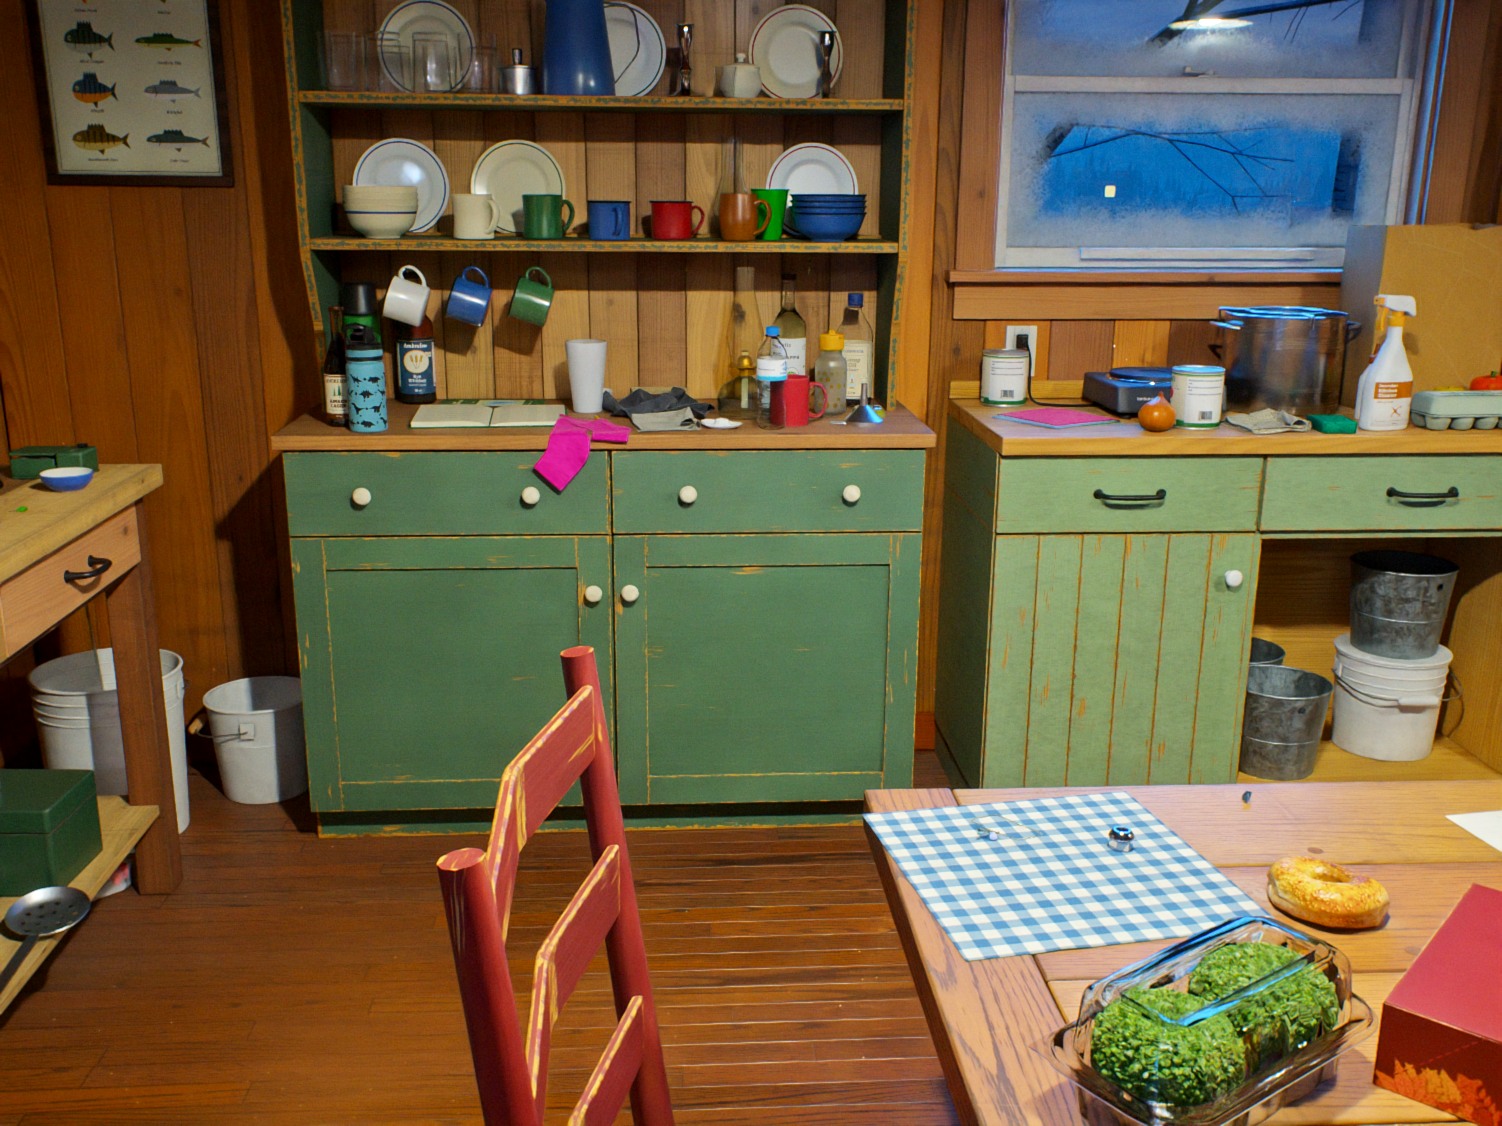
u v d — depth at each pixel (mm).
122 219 3118
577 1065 2288
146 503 3283
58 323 3167
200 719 3271
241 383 3226
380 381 2798
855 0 3085
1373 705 3240
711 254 3204
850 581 2943
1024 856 1320
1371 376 2892
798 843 3062
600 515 2863
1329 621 3532
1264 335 3063
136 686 2710
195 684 3403
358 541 2845
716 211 3181
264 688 3377
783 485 2872
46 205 3101
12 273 3133
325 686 2919
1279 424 2940
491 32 3053
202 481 3278
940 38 3132
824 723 3021
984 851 1329
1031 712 2994
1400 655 3211
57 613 2276
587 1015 2424
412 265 3168
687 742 3012
